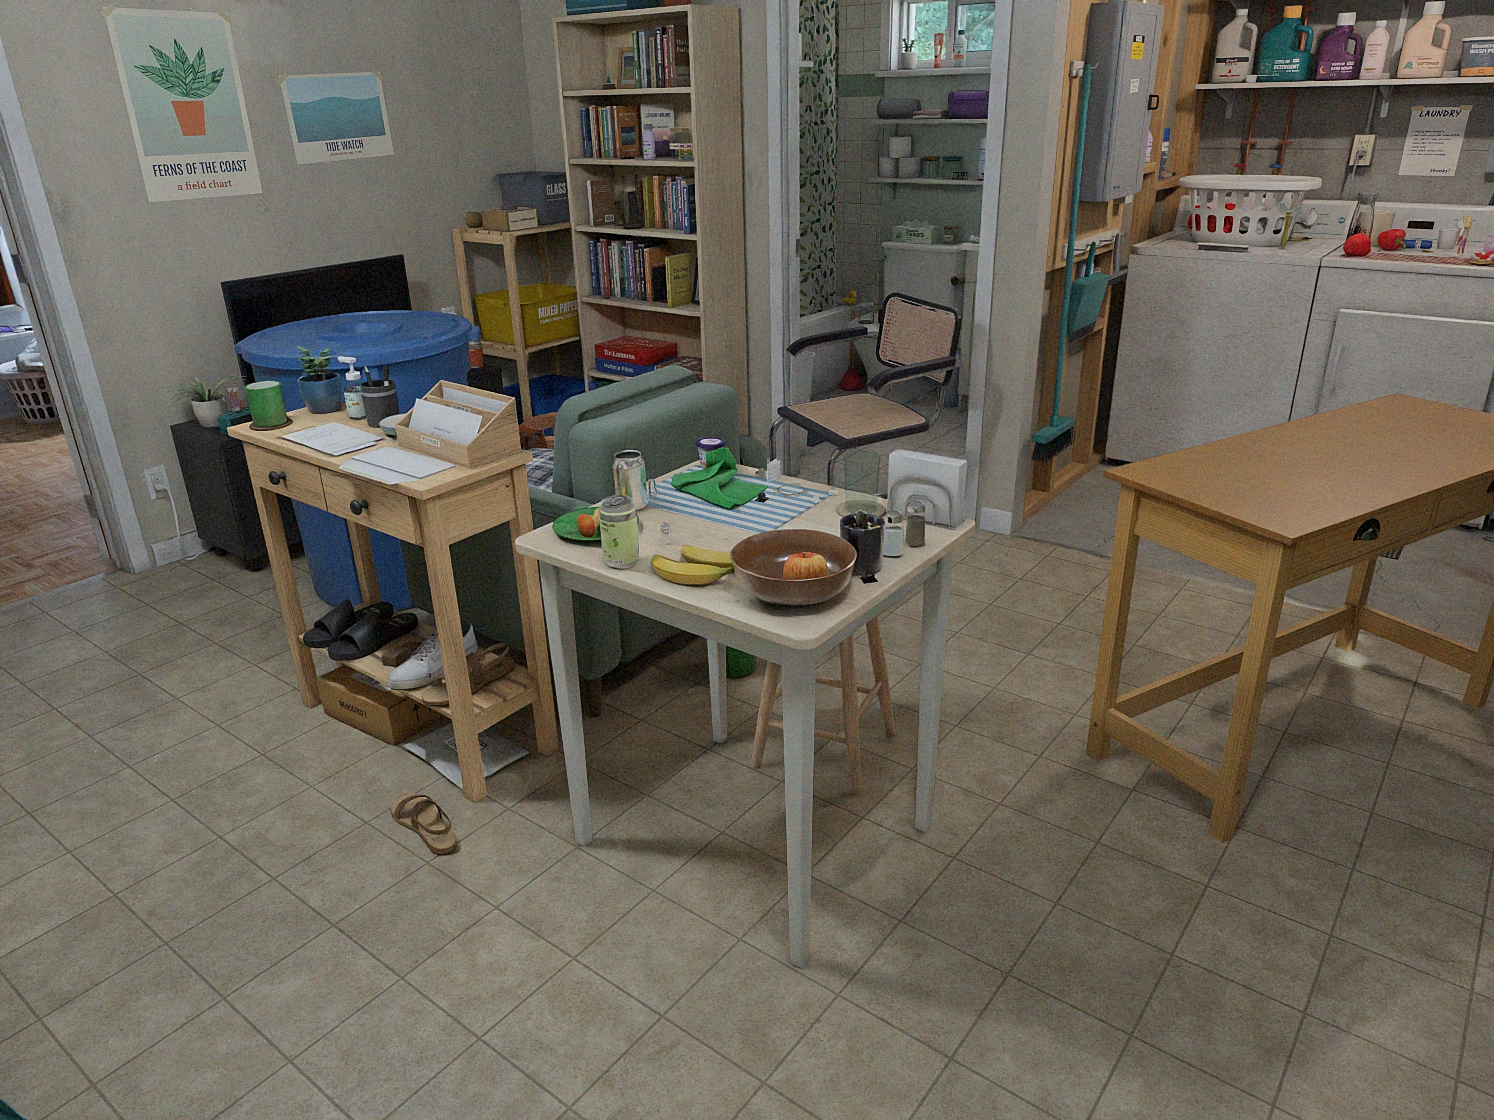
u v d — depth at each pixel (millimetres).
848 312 5658
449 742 2612
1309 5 4114
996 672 2913
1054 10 3112
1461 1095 1673
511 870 2217
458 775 2499
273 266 3826
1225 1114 1653
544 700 2537
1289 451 2342
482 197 4482
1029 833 2284
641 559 1890
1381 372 3687
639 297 4278
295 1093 1731
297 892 2172
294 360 2956
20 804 2473
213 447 3456
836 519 2041
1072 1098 1686
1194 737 2601
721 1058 1772
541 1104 1700
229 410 3820
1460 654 2701
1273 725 2640
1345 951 1954
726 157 3881
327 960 1998
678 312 4068
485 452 2213
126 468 3582
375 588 2906
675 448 2675
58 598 3512
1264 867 2167
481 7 4264
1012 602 3304
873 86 5392
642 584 1793
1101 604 3276
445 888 2172
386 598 3325
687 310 4045
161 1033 1850
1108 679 2425
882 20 5237
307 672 2795
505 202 4474
